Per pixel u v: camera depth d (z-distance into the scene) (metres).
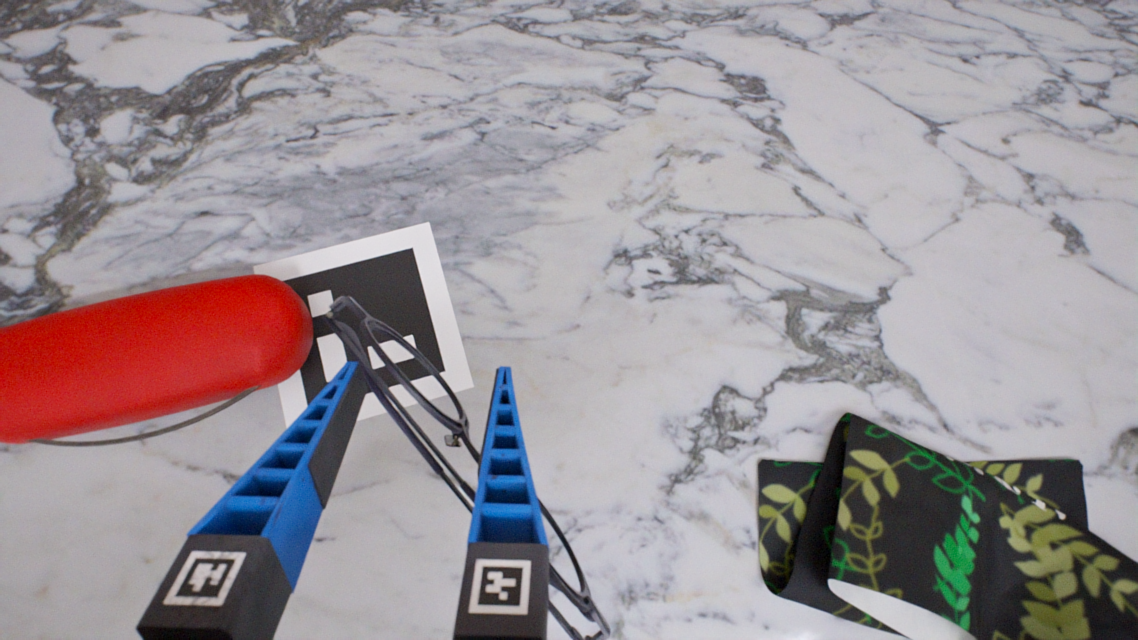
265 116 0.364
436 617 0.310
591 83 0.385
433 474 0.325
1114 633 0.301
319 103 0.368
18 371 0.284
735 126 0.386
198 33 0.373
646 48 0.394
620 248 0.362
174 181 0.351
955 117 0.399
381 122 0.369
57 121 0.354
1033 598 0.322
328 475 0.183
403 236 0.353
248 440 0.322
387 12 0.386
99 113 0.357
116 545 0.306
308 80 0.371
